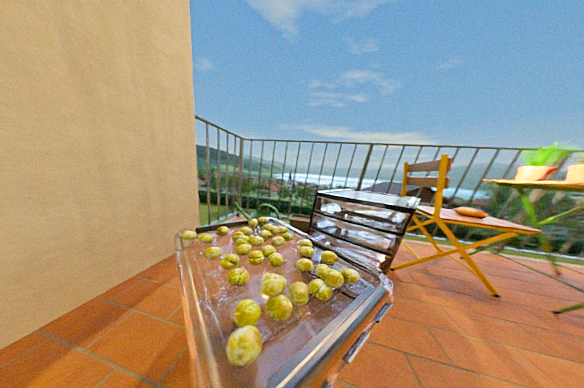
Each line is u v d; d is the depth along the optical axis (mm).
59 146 405
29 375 341
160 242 748
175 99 677
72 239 462
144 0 510
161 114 634
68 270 467
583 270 1008
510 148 957
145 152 605
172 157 719
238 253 352
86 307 503
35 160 375
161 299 554
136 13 498
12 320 390
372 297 256
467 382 388
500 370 419
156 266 726
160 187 692
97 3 418
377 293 266
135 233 630
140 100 555
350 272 293
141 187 617
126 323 464
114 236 562
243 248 353
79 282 496
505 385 388
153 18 543
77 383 334
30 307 413
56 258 439
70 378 341
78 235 473
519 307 648
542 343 504
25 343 397
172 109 673
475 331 526
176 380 351
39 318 431
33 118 361
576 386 397
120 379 346
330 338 187
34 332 422
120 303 527
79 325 449
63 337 416
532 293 743
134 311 504
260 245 408
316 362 162
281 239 414
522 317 599
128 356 387
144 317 486
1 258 358
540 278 877
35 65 351
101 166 491
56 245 434
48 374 344
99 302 524
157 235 726
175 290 598
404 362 420
